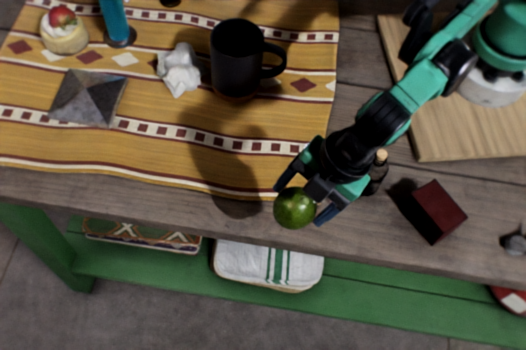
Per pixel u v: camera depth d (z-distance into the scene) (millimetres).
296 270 1196
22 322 1357
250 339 1368
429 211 715
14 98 829
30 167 767
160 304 1400
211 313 1395
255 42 810
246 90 819
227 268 1195
